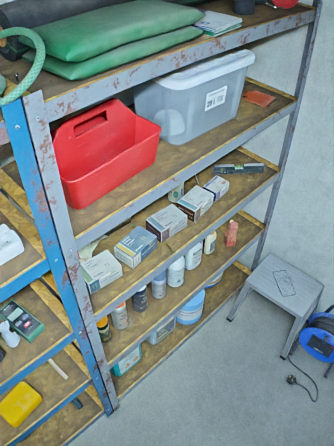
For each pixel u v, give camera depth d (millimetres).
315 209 1875
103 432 1828
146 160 1162
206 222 1561
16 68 827
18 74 801
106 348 1591
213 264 1917
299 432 1817
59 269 990
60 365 1529
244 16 1123
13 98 646
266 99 1514
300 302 1930
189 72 1134
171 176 1164
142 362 1990
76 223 1021
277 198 2031
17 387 1399
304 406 1916
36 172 772
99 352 1410
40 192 809
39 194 809
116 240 1489
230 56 1237
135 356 1913
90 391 1869
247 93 1547
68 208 1062
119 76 800
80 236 990
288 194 1959
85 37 717
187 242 1485
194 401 1953
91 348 1371
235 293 2330
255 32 1066
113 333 1643
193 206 1537
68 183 962
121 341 1616
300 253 2109
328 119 1566
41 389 1451
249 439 1803
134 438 1810
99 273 1301
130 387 1890
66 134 1015
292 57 1533
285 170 1892
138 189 1120
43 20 816
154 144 1144
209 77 1133
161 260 1422
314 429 1823
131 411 1912
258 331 2252
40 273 947
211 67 1165
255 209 2202
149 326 1670
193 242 1503
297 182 1874
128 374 1940
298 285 2006
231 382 2028
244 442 1793
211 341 2208
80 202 1033
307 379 2026
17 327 1178
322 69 1462
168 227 1456
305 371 2061
